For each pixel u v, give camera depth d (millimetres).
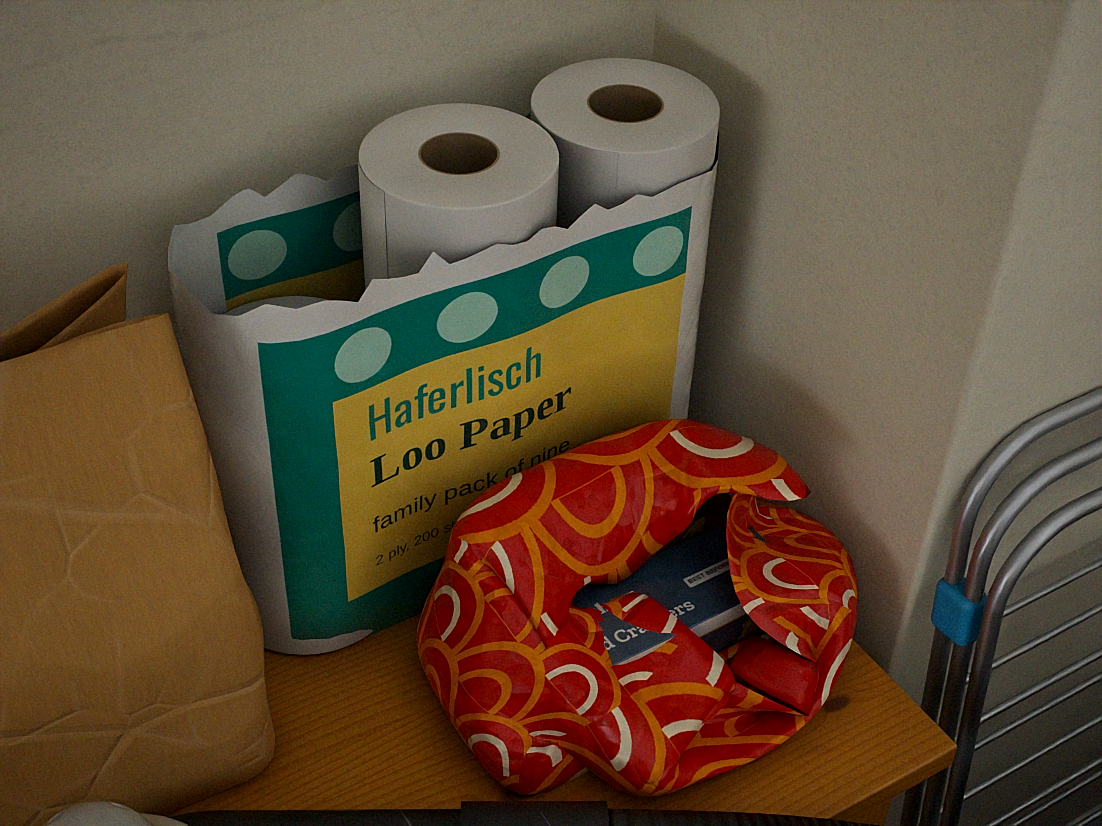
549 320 904
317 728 931
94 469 769
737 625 948
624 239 901
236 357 814
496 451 944
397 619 992
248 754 879
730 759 906
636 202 889
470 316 866
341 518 901
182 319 826
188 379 861
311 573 920
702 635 931
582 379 956
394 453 898
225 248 889
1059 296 864
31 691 769
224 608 809
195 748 856
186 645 807
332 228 919
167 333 768
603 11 990
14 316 887
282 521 889
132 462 774
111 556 777
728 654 951
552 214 874
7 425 746
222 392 835
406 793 898
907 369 911
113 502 775
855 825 858
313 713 939
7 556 753
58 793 817
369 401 860
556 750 891
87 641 777
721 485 920
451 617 901
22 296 882
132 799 850
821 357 981
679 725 890
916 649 1028
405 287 829
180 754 853
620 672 894
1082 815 1422
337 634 962
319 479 873
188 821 832
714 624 932
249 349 808
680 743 884
